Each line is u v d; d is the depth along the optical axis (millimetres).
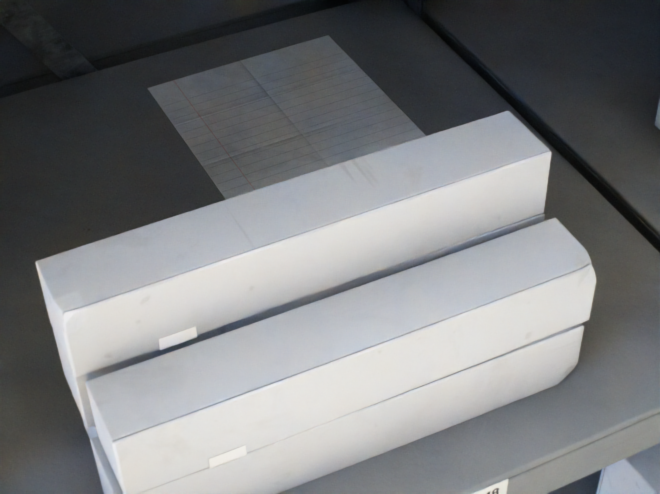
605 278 611
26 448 536
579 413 545
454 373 519
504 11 805
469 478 520
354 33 787
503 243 528
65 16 812
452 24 794
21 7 715
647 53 766
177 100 734
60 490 518
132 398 465
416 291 506
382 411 511
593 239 633
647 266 617
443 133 530
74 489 519
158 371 475
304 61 763
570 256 521
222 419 468
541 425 541
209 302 481
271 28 794
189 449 470
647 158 684
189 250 476
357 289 508
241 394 467
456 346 507
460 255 522
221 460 483
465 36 782
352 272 508
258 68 758
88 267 469
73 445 537
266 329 492
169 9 815
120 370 476
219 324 491
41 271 468
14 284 616
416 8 806
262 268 483
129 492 471
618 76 746
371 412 508
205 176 678
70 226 649
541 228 535
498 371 530
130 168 685
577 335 540
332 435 506
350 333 489
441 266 517
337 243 493
